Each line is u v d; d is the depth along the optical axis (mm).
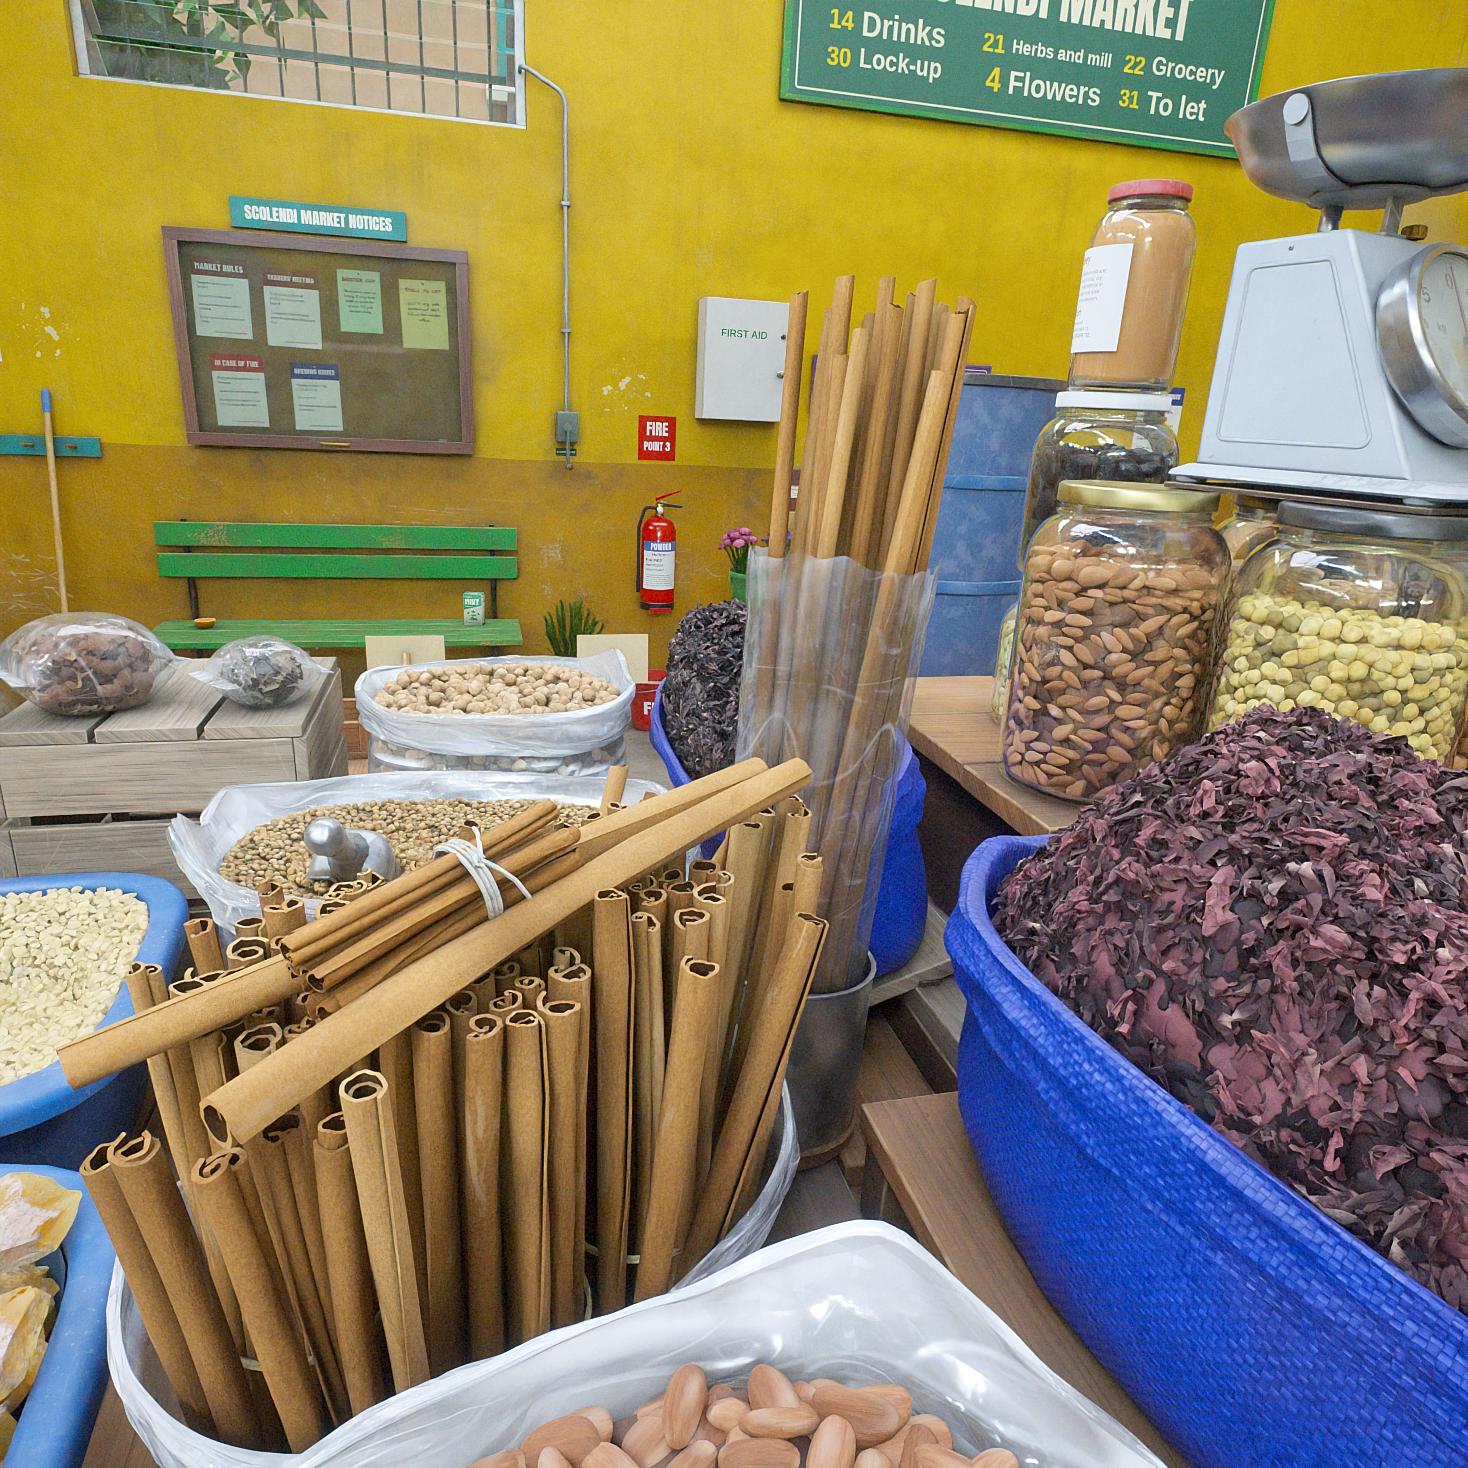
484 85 6480
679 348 4035
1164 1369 416
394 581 4054
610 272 3882
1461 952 367
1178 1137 391
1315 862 395
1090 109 4101
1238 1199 372
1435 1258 330
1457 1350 310
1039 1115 484
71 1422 399
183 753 857
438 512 4010
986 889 596
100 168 3388
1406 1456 328
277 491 3841
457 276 3697
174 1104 452
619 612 4324
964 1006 811
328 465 3856
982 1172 551
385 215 3619
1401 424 635
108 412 3621
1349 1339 338
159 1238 334
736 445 4217
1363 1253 332
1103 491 726
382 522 3970
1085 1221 453
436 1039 357
